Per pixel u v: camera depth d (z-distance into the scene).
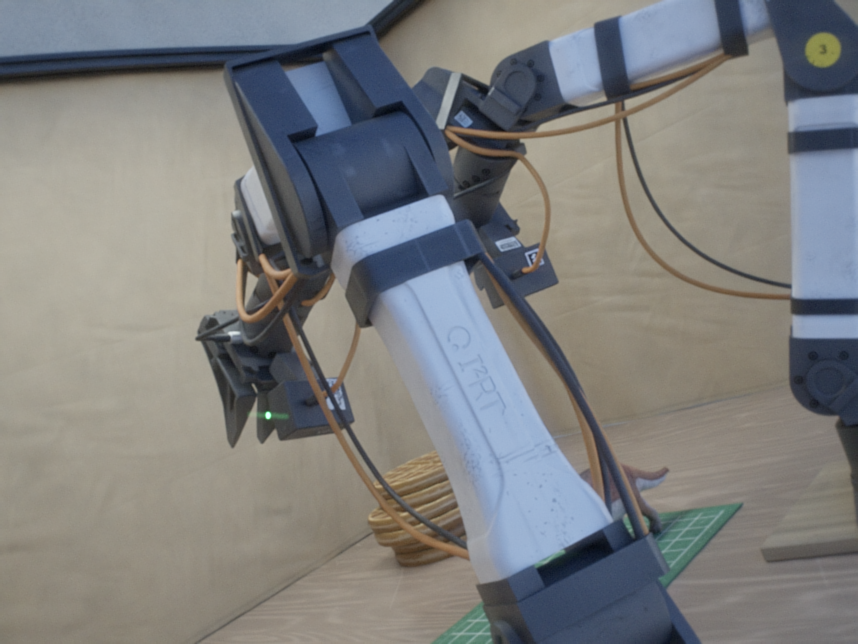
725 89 1.237
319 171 0.435
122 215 1.283
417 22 1.581
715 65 0.689
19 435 1.096
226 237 1.396
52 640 1.051
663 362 1.428
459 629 0.822
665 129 1.310
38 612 1.049
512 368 0.425
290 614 1.129
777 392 1.271
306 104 0.506
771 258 1.258
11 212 1.163
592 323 1.493
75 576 1.094
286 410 0.722
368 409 1.496
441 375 0.414
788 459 0.939
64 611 1.073
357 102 0.487
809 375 0.678
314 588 1.215
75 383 1.160
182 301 1.309
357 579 1.169
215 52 1.446
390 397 1.550
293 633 1.037
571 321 1.529
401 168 0.449
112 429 1.179
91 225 1.245
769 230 1.250
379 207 0.451
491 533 0.394
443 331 0.421
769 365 1.299
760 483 0.898
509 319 1.623
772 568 0.682
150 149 1.342
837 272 0.671
